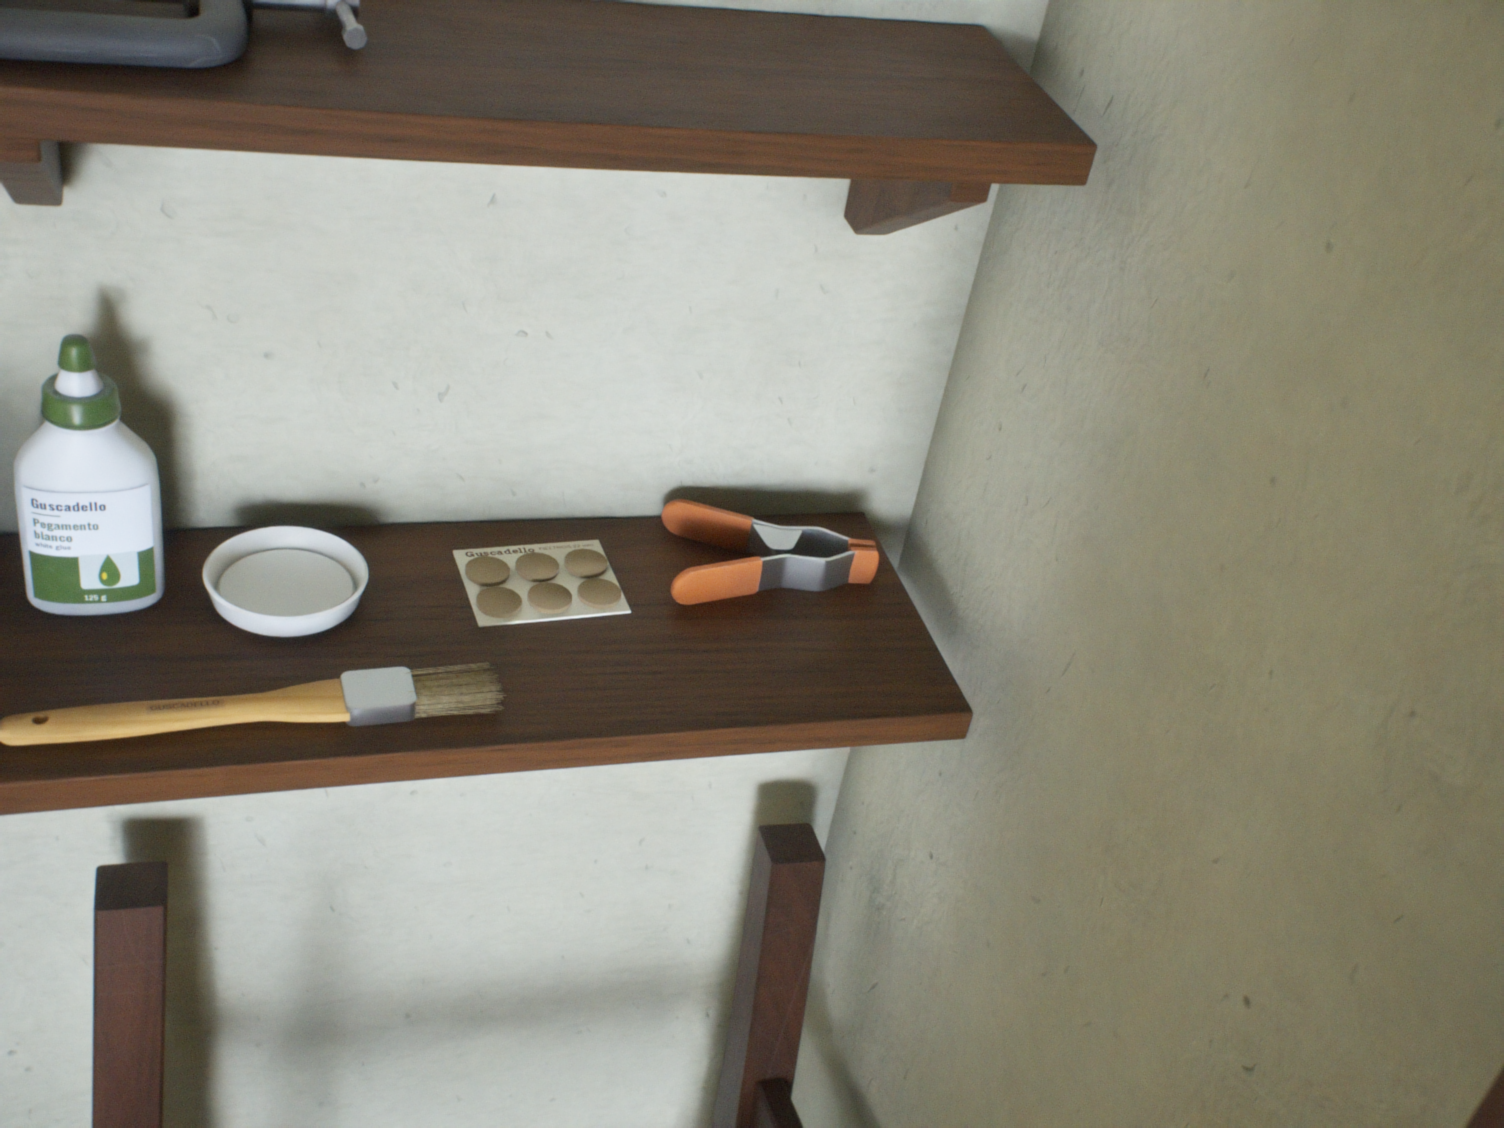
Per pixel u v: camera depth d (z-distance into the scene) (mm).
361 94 616
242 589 799
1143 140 721
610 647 820
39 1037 1030
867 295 865
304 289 781
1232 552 670
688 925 1133
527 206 785
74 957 998
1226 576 675
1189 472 696
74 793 706
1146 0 716
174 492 828
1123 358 741
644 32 713
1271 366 642
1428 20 561
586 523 897
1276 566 644
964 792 912
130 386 788
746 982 1045
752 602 866
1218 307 673
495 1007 1130
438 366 824
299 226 763
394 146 616
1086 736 785
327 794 974
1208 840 695
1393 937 593
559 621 829
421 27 675
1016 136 689
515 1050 1163
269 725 742
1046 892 829
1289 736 641
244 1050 1087
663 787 1046
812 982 1156
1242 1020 680
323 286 783
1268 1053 665
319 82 618
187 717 727
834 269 850
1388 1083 601
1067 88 780
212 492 834
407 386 826
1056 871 818
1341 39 601
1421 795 576
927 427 928
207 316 777
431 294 799
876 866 1036
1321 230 613
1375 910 601
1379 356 586
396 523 873
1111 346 750
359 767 739
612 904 1099
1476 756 552
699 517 891
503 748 755
